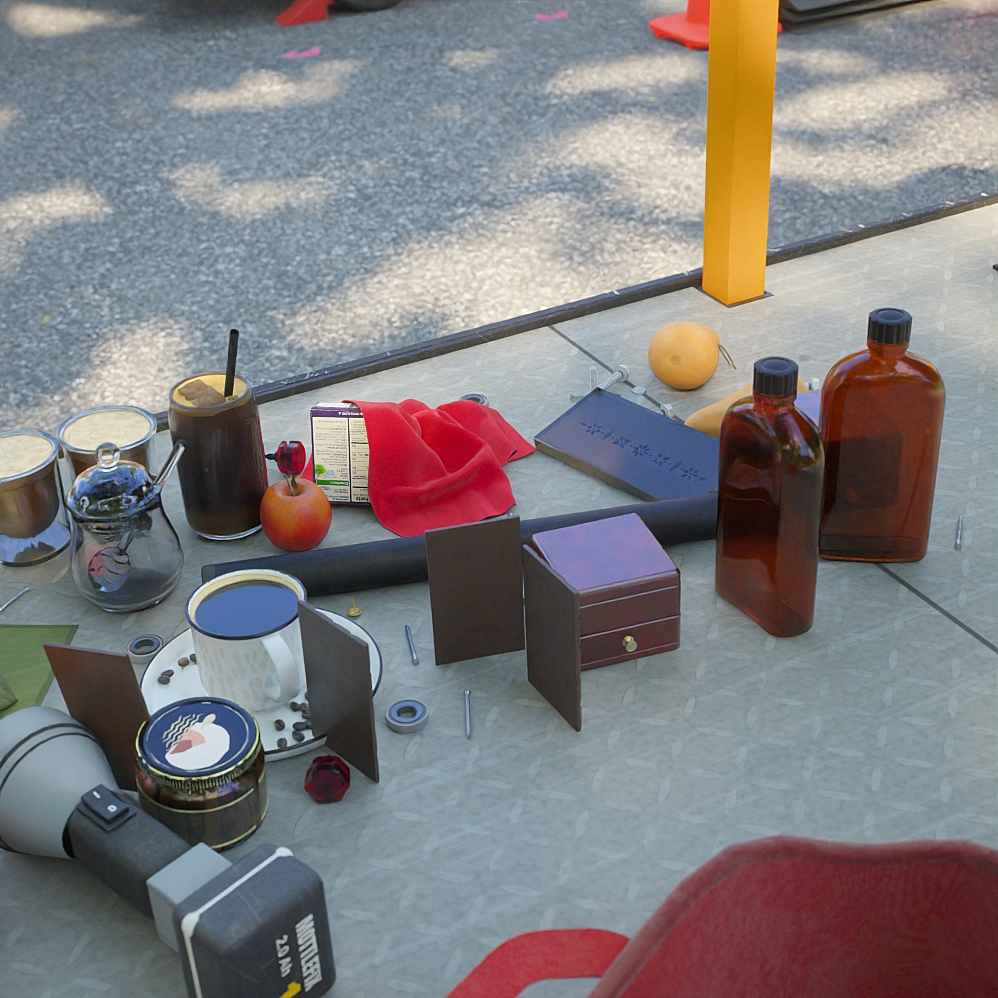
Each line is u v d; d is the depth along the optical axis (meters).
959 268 1.758
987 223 1.867
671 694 1.136
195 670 1.181
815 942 0.802
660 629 1.165
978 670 1.144
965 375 1.538
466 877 0.989
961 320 1.644
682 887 0.757
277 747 1.100
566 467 1.421
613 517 1.211
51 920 0.974
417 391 1.562
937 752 1.070
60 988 0.927
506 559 1.143
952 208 1.888
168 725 1.014
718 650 1.178
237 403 1.274
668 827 1.019
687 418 1.440
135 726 1.025
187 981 0.877
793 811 1.027
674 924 0.751
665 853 1.000
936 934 0.796
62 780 0.971
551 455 1.438
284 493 1.304
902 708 1.111
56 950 0.953
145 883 0.914
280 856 0.884
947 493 1.353
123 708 1.021
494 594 1.157
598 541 1.183
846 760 1.067
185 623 1.239
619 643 1.160
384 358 1.603
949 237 1.836
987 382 1.524
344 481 1.361
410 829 1.029
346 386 1.578
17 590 1.290
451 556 1.131
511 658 1.181
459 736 1.107
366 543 1.258
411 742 1.104
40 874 1.009
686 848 1.002
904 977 0.814
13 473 1.277
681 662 1.168
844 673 1.148
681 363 1.504
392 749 1.098
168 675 1.171
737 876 0.772
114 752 1.051
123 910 0.979
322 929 0.885
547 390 1.551
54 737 0.991
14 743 0.983
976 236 1.834
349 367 1.588
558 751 1.088
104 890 0.994
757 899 0.781
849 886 0.791
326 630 1.029
